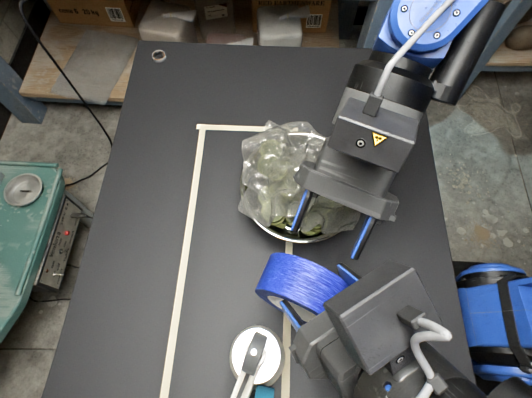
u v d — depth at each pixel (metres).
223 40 1.401
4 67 1.431
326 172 0.419
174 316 0.613
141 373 0.579
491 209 1.474
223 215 0.688
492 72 1.765
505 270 0.720
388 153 0.312
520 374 0.653
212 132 0.767
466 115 1.664
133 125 0.775
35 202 1.055
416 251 0.658
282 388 0.569
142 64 0.845
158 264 0.650
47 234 1.035
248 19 1.669
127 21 1.621
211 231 0.675
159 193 0.708
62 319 1.307
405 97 0.368
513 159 1.568
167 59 0.852
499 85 1.732
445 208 1.476
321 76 0.829
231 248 0.661
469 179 1.530
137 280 0.639
